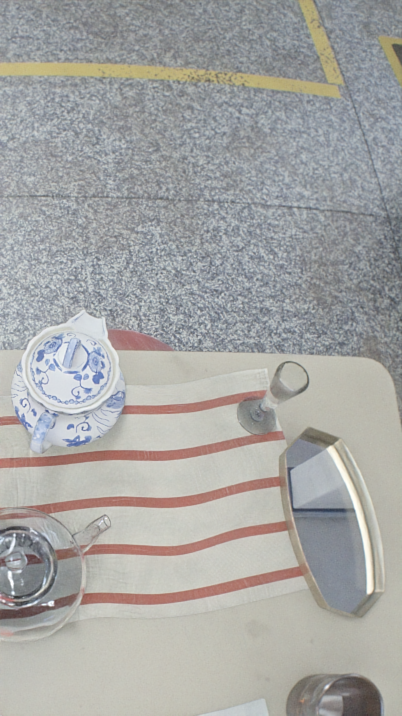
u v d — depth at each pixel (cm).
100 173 178.7
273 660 74.9
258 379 83.4
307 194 177.8
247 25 196.6
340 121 185.8
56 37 193.3
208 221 174.8
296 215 175.8
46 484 80.1
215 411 82.4
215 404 82.6
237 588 76.9
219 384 83.2
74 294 168.9
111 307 168.0
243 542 78.3
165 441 81.4
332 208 176.8
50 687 74.4
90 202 176.1
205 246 172.8
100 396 70.7
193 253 172.2
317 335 166.4
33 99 186.0
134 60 190.7
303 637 75.5
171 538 78.5
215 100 186.6
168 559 77.9
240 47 193.4
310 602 76.6
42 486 80.1
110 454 81.0
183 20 196.4
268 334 166.3
